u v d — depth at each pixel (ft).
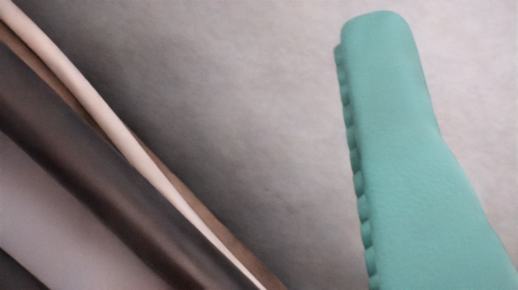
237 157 1.210
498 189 1.088
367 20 0.465
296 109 1.111
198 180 1.273
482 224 0.383
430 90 1.019
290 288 1.377
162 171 1.127
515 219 1.113
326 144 1.136
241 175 1.233
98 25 1.128
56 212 0.918
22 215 0.897
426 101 0.435
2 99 0.843
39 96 0.855
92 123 1.077
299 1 0.996
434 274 0.369
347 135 0.430
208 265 0.950
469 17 0.935
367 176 0.407
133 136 1.107
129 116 1.228
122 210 0.905
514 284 0.367
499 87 0.983
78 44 1.164
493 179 1.080
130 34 1.120
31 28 1.022
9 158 0.894
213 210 1.308
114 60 1.162
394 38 0.457
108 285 0.945
